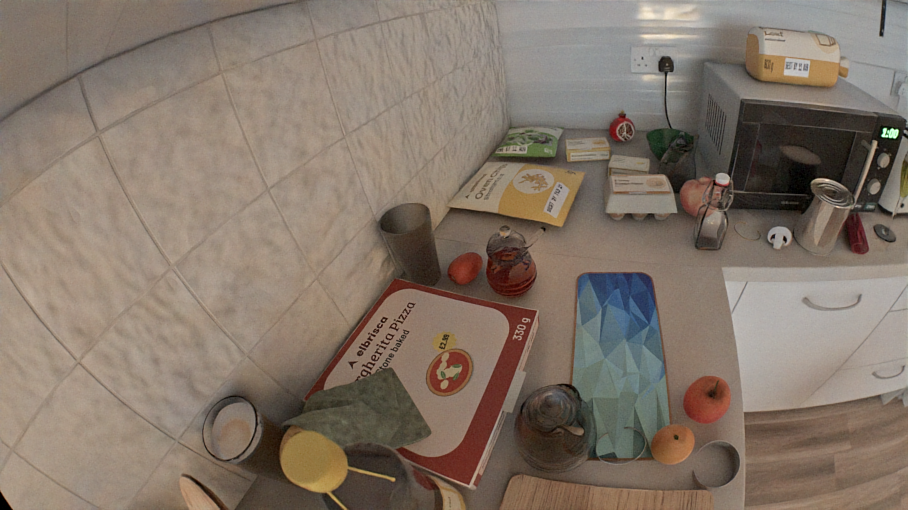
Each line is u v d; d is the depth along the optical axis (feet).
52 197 0.355
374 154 1.748
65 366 0.286
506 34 3.405
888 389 1.656
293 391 1.151
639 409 1.088
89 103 0.463
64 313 0.339
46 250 0.320
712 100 2.373
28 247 0.261
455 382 1.247
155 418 0.528
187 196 0.806
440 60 2.338
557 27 3.195
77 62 0.347
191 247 0.813
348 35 1.482
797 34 1.671
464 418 1.095
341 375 1.288
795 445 2.113
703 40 2.748
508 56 3.525
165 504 0.384
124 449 0.360
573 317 1.589
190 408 0.673
